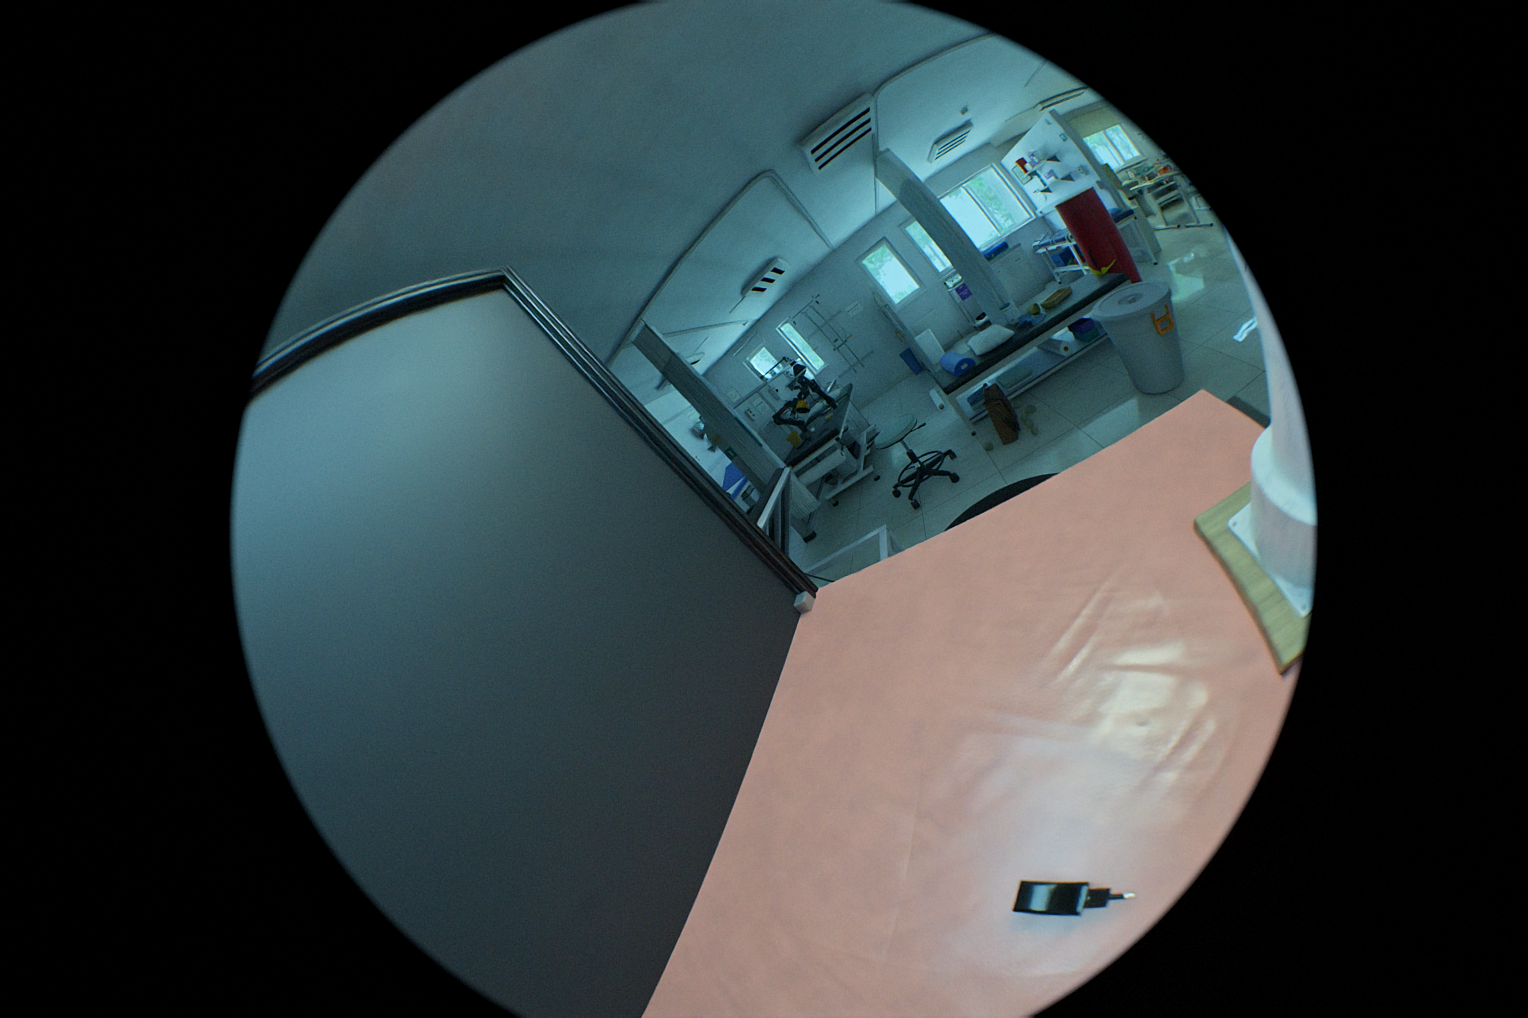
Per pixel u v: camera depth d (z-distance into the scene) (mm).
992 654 314
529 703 290
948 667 346
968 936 121
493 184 538
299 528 142
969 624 367
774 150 1361
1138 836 93
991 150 2704
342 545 186
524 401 419
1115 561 257
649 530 502
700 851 329
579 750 304
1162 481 247
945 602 421
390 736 166
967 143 2464
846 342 5477
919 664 380
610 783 308
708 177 1314
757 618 583
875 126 1479
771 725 480
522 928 147
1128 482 291
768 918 225
